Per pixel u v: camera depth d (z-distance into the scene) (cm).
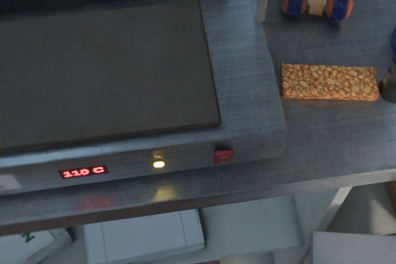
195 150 67.0
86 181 69.7
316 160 74.3
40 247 102.7
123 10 70.3
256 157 71.5
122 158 65.8
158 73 67.1
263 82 68.6
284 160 74.1
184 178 72.7
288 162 74.1
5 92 65.5
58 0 70.2
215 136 65.7
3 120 64.1
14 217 70.0
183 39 69.1
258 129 66.2
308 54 80.4
